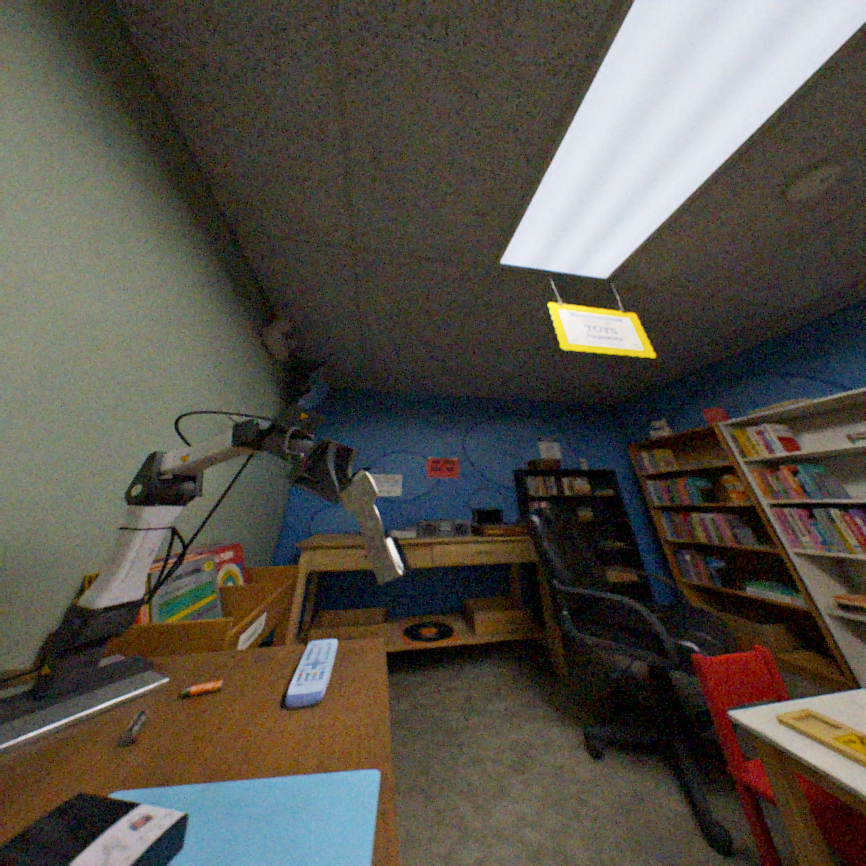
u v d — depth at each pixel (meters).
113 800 0.262
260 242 1.221
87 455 0.675
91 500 0.694
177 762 0.332
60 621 0.648
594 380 2.625
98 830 0.236
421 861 0.753
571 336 1.224
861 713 0.694
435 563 1.697
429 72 0.745
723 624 1.148
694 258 1.321
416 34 0.685
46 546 0.607
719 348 2.097
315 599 1.949
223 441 0.546
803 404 1.587
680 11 0.659
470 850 0.776
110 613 0.473
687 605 1.311
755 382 2.037
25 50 0.507
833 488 1.508
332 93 0.782
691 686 1.458
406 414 2.752
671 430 2.437
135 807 0.255
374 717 0.399
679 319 1.761
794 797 0.606
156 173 0.796
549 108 0.816
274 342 1.550
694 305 1.633
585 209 1.101
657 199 1.067
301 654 0.570
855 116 0.838
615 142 0.897
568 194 1.047
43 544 0.601
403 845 0.789
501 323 1.783
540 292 1.525
